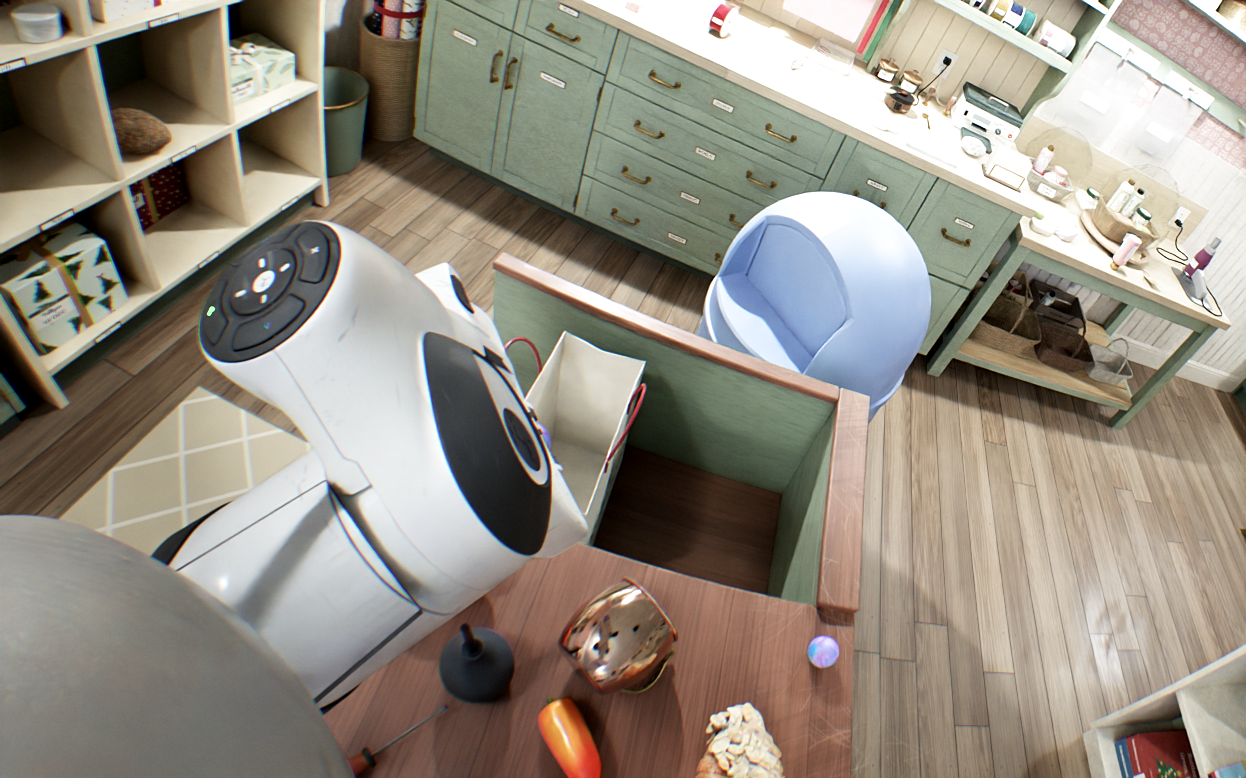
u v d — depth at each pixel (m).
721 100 1.731
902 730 1.164
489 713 0.322
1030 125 2.571
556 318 0.760
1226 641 1.894
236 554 0.107
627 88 1.657
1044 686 1.449
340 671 0.119
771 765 0.387
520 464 0.190
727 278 1.113
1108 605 1.825
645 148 1.762
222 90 0.794
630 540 0.775
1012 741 1.257
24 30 0.358
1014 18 2.118
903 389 2.254
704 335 1.102
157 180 0.760
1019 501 2.065
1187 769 1.183
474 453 0.172
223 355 0.118
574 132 1.701
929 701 1.265
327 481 0.131
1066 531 2.045
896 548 1.640
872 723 1.147
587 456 0.841
